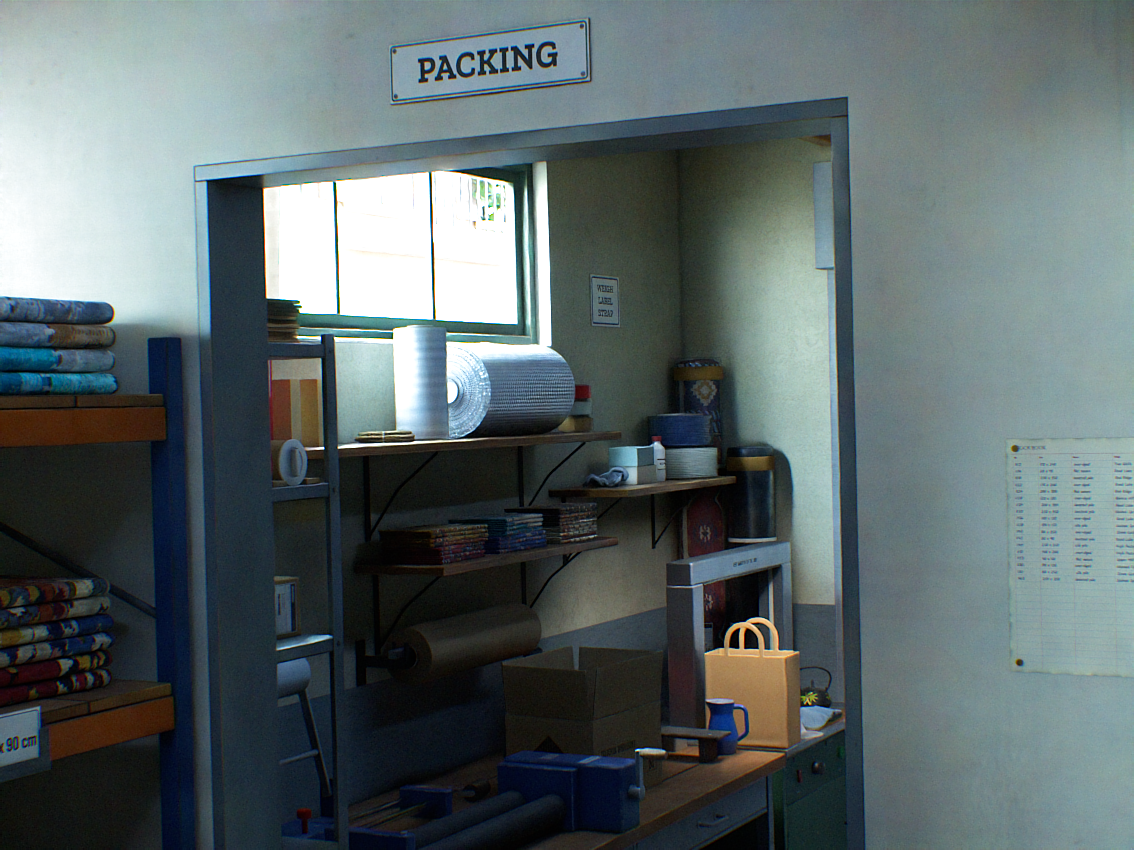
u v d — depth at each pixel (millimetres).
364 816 4404
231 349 2976
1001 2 2322
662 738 5362
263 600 3041
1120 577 2270
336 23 2802
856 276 2422
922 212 2377
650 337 6410
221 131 2911
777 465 6486
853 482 2431
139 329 3001
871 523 2421
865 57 2408
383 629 4908
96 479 3052
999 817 2350
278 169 2860
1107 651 2280
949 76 2356
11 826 3163
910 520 2395
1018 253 2320
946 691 2379
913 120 2380
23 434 2631
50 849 3122
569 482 5860
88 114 3040
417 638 4764
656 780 4890
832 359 6288
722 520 6507
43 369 2780
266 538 3050
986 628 2352
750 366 6525
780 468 6481
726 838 5438
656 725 4894
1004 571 2339
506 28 2662
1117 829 2280
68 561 3035
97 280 3040
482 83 2679
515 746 4745
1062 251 2294
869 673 2427
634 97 2568
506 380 4946
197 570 2956
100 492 3049
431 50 2719
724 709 5283
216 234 2947
